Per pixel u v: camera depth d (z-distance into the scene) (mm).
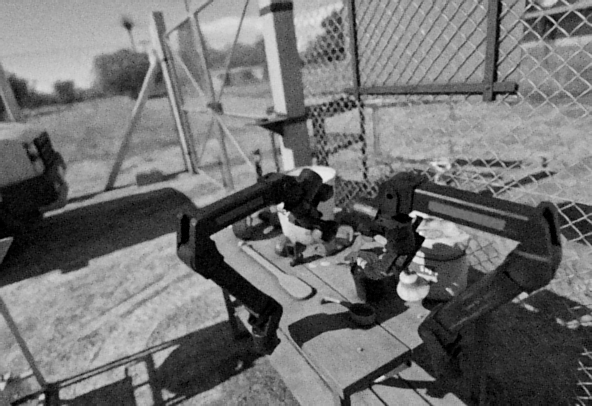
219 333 2065
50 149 3980
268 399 1606
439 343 728
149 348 2034
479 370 1164
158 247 3285
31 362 1794
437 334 736
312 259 1312
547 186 3284
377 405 1260
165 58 4997
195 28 3586
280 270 1274
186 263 731
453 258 946
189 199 4482
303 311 1045
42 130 3987
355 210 770
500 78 1210
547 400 1415
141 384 1795
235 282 795
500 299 621
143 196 4905
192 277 2696
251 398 1625
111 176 5467
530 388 1472
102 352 2061
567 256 2262
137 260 3102
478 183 3590
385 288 1089
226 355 1896
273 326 883
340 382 799
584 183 3228
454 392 1263
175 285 2625
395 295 1051
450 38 1320
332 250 1310
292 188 836
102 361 1992
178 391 1722
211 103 3791
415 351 867
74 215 4564
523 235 542
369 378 816
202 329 2120
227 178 4168
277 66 2203
